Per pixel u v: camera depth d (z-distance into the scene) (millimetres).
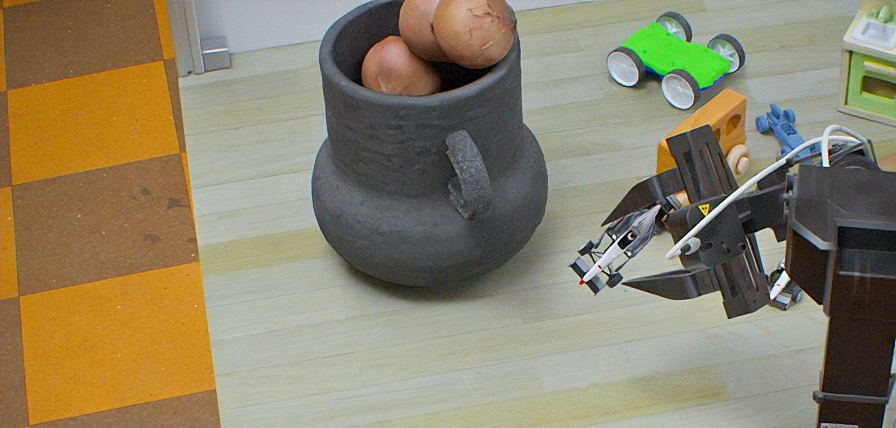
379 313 1688
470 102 1565
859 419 1093
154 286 2919
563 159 1848
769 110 1900
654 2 2058
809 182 1061
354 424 1585
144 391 2743
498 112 1598
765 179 1366
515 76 1605
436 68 1665
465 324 1673
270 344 1663
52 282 2936
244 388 1622
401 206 1628
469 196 1558
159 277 2934
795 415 1574
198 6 1960
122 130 3235
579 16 2041
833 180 1062
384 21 1679
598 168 1836
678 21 1954
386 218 1633
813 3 2050
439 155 1591
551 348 1646
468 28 1545
